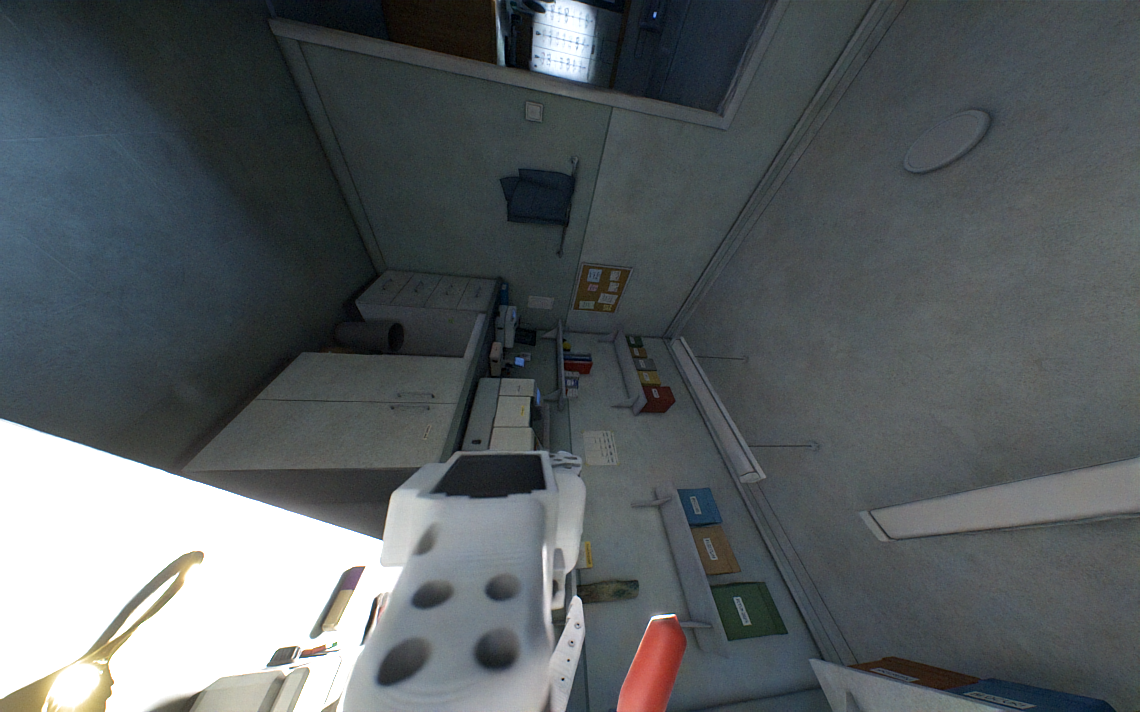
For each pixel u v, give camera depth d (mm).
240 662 304
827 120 1632
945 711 552
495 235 2091
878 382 1292
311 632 412
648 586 1409
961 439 1034
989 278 1002
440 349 2305
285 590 357
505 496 67
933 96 1189
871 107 1415
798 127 1679
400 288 2060
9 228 678
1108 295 792
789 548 1629
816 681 1241
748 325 2093
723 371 2318
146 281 926
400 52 1341
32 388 729
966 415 1027
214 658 276
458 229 2038
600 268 2366
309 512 1408
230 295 1186
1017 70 980
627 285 2539
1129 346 758
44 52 705
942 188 1139
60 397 774
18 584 162
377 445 1155
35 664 171
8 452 156
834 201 1554
